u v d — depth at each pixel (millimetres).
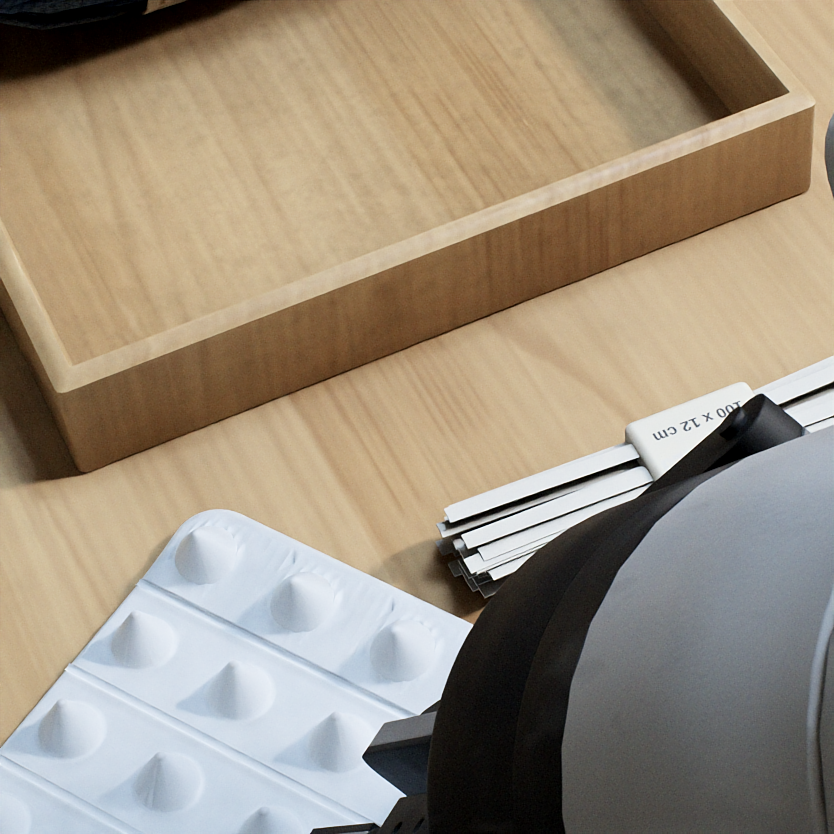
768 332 577
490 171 613
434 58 641
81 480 564
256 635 530
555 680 257
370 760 420
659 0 637
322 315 562
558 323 584
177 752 512
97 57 651
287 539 540
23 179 624
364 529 549
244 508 556
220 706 516
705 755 221
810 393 547
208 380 561
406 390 574
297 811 501
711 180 587
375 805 501
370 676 520
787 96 584
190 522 546
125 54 651
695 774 222
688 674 226
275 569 536
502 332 584
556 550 288
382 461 561
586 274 591
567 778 249
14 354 591
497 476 556
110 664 528
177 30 656
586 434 562
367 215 606
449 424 567
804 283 586
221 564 536
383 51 644
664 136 616
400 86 635
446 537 546
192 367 556
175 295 594
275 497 557
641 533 260
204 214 611
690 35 626
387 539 547
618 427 562
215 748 513
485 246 569
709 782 220
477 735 275
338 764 505
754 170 591
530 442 562
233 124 631
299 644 526
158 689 523
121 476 564
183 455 567
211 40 652
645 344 578
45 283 600
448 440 564
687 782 223
